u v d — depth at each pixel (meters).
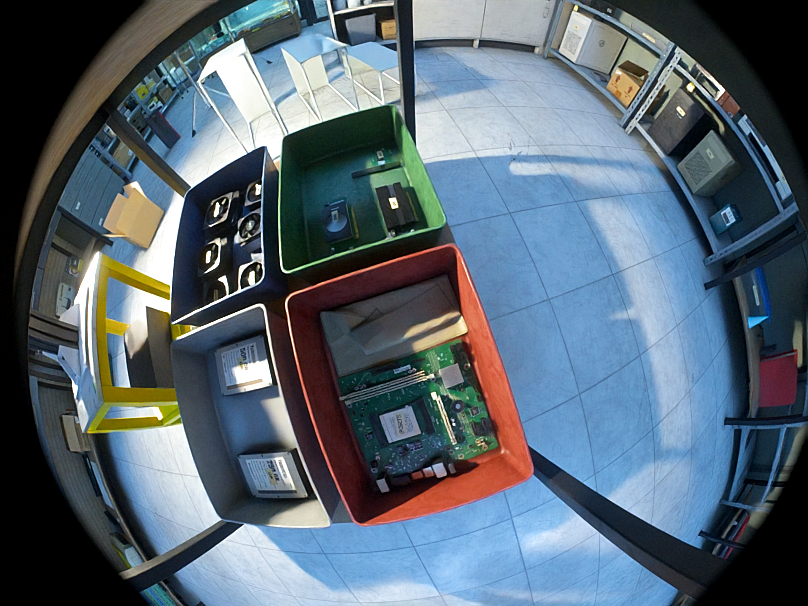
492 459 0.381
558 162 0.810
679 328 0.638
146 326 0.397
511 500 0.526
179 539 0.369
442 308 0.449
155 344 0.409
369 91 0.935
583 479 0.528
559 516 0.498
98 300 0.208
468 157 0.801
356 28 0.845
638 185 0.808
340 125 0.484
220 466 0.331
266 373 0.400
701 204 0.674
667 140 0.684
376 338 0.426
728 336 0.614
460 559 0.470
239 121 0.941
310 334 0.397
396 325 0.441
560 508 0.506
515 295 0.673
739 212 0.473
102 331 0.206
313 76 0.889
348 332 0.436
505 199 0.754
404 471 0.379
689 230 0.761
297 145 0.491
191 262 0.438
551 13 0.737
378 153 0.544
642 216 0.760
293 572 0.425
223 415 0.397
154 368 0.374
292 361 0.397
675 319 0.648
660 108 0.773
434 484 0.354
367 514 0.294
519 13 0.789
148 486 0.436
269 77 1.092
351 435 0.397
